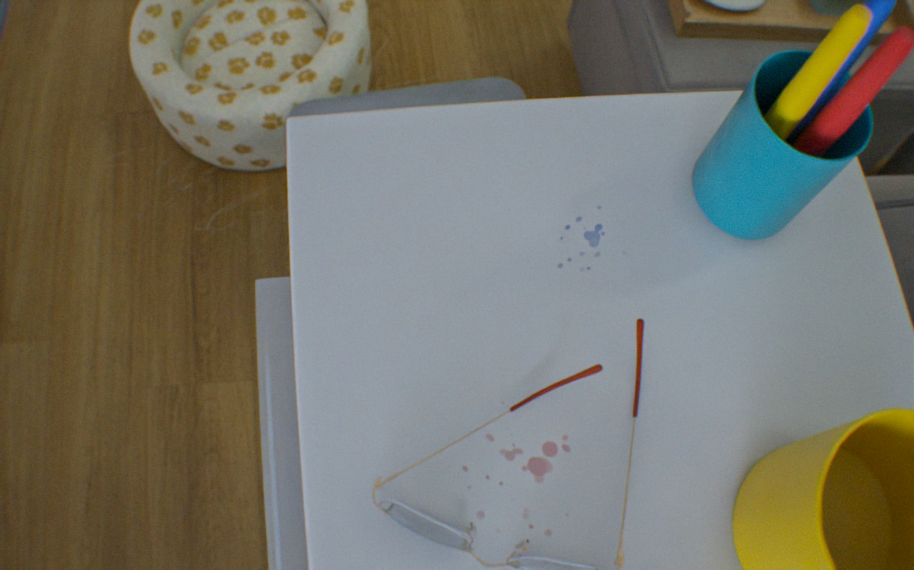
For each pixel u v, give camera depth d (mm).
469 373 426
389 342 431
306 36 1405
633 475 410
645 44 1114
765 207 426
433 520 361
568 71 1579
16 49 1535
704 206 466
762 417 425
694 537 398
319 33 1418
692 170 484
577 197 472
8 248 1361
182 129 1327
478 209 465
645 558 393
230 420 1270
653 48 1095
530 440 414
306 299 437
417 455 408
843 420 427
